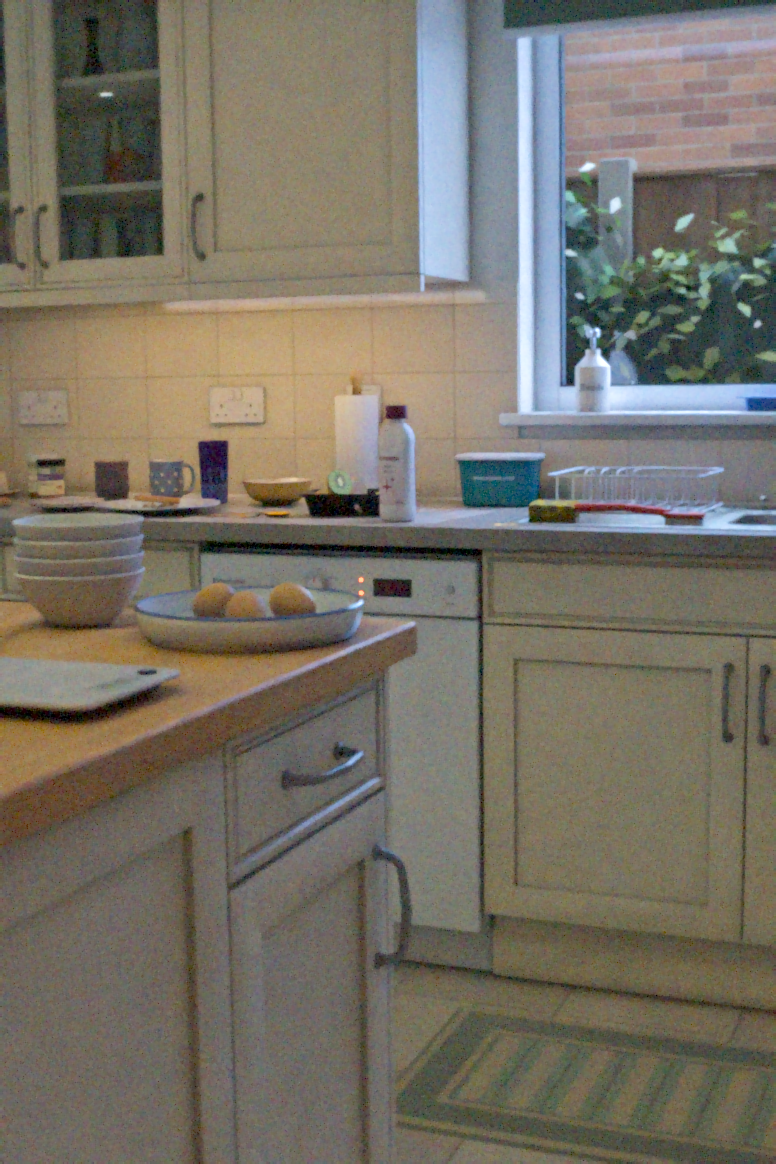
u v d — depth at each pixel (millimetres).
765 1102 2532
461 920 3047
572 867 2963
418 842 3061
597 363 3411
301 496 3186
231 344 3723
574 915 2965
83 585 1741
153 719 1291
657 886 2905
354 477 3254
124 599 1788
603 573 2864
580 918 2962
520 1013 2926
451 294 3503
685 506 3280
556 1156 2380
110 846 1232
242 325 3706
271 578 3103
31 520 1836
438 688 3005
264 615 1654
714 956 2935
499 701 2969
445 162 3307
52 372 3920
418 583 2987
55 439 3941
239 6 3280
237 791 1437
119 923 1263
